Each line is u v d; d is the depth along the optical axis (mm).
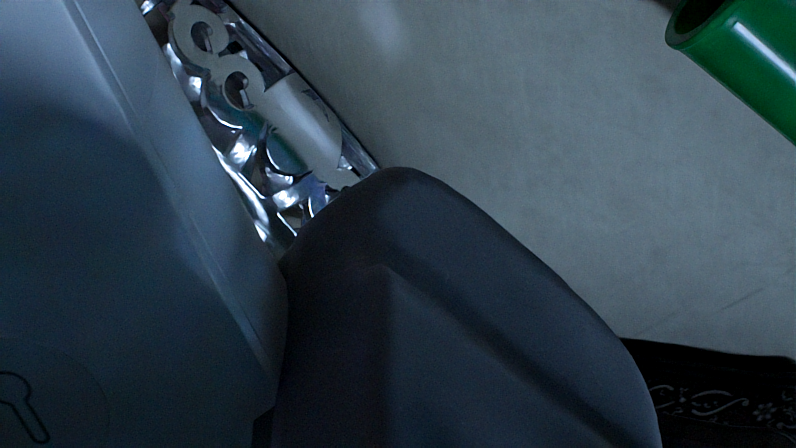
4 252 111
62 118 105
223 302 113
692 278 443
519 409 123
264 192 467
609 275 456
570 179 435
